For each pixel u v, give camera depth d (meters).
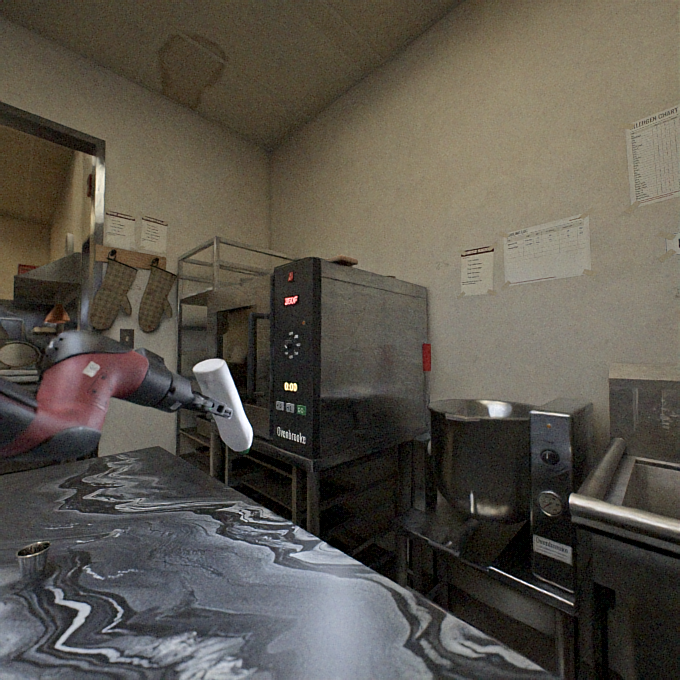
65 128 1.682
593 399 1.111
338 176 2.020
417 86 1.632
